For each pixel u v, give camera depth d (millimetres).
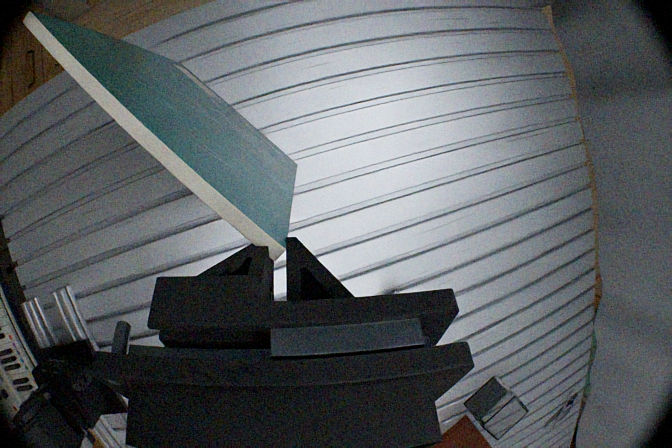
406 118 447
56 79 353
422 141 455
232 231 436
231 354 87
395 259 488
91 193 396
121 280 432
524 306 529
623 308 499
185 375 74
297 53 412
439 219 477
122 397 434
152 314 85
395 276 480
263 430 70
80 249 403
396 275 480
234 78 405
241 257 124
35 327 378
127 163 399
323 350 84
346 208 466
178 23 377
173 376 74
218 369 76
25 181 368
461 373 84
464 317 513
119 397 411
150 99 144
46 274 397
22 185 368
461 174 484
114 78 124
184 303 88
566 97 496
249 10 391
